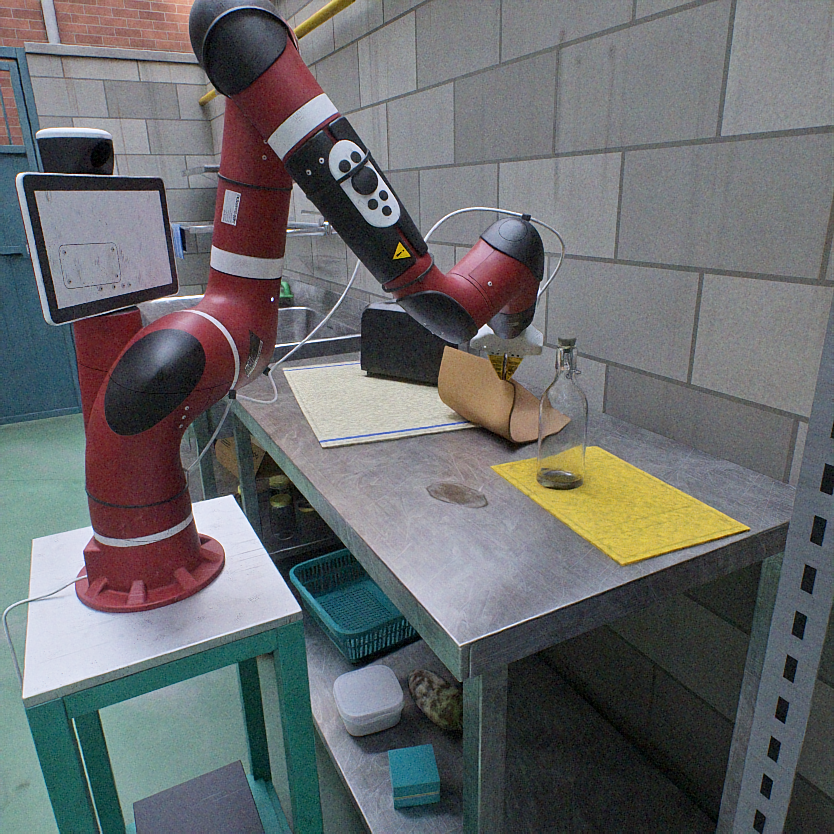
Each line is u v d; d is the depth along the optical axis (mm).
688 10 1015
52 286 720
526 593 735
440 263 1833
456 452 1140
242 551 1022
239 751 1645
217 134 3953
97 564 905
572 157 1297
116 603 880
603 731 1412
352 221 762
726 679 1178
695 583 817
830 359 433
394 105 1912
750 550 855
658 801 1247
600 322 1307
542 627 704
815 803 1058
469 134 1599
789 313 955
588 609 732
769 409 1010
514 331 977
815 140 881
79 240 756
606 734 1404
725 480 1006
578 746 1375
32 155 3704
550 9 1280
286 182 927
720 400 1087
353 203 752
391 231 766
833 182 870
